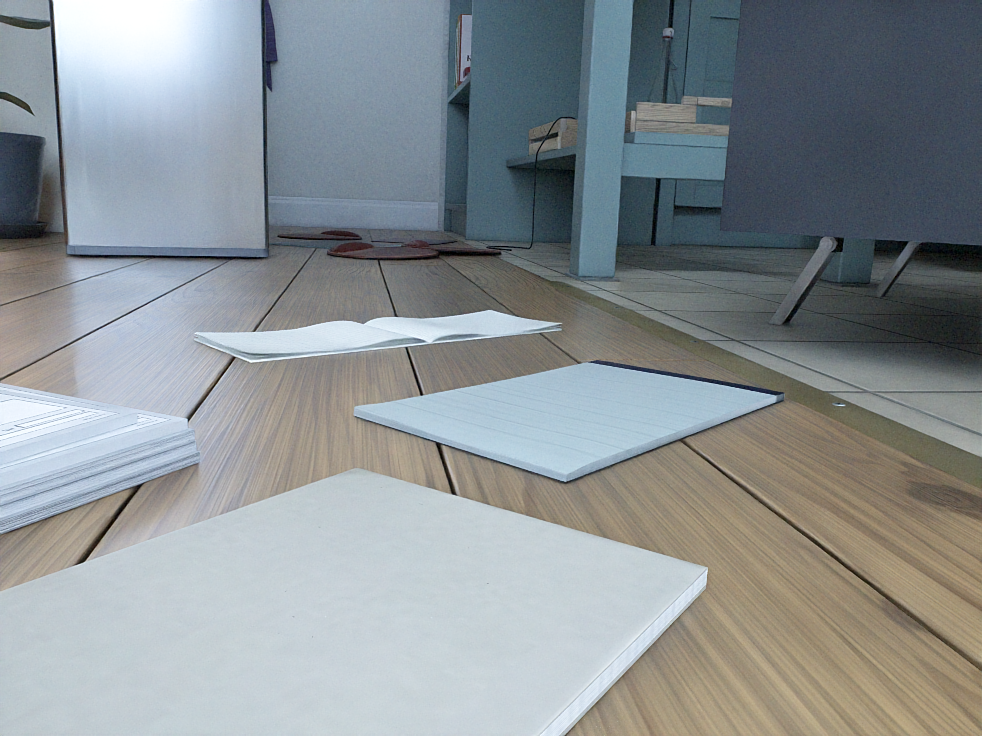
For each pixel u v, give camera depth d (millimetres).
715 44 2388
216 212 1386
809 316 936
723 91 2413
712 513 320
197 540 259
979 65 505
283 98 2780
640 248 2284
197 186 1368
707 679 207
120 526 285
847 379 588
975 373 630
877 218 552
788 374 598
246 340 628
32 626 205
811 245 2626
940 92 519
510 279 1237
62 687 181
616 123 1234
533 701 182
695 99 1316
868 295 1207
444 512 290
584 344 691
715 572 268
